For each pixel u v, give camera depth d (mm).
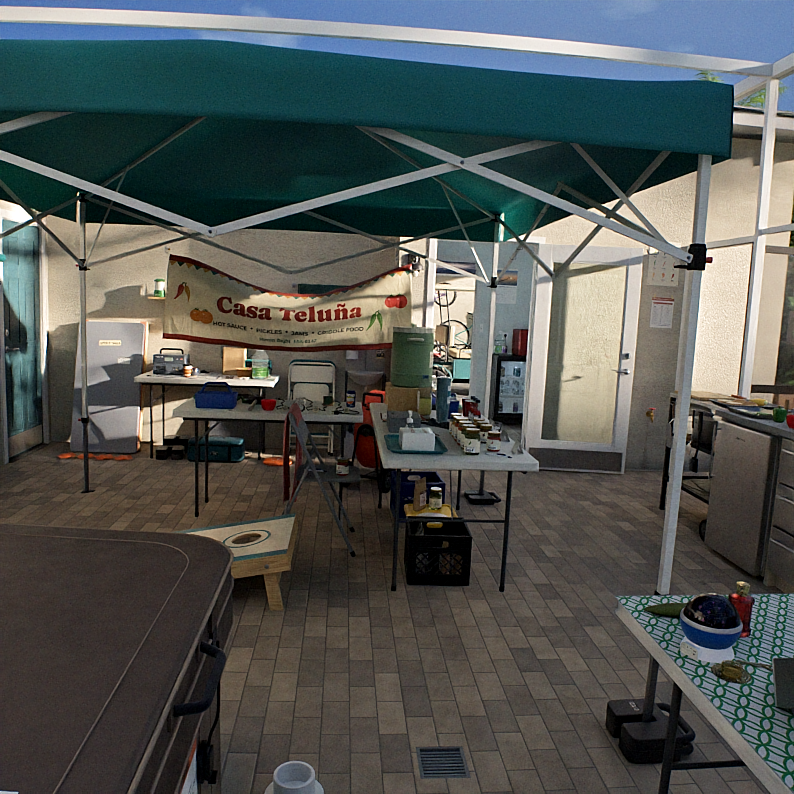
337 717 2391
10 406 5697
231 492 5133
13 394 5750
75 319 6409
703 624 1416
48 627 1038
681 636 1534
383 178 4433
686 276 6185
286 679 2621
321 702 2479
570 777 2115
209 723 1323
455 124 1908
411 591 3502
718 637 1400
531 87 1924
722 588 3677
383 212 4905
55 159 3707
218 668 1006
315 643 2916
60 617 1074
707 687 1319
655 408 6370
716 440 4195
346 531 4381
